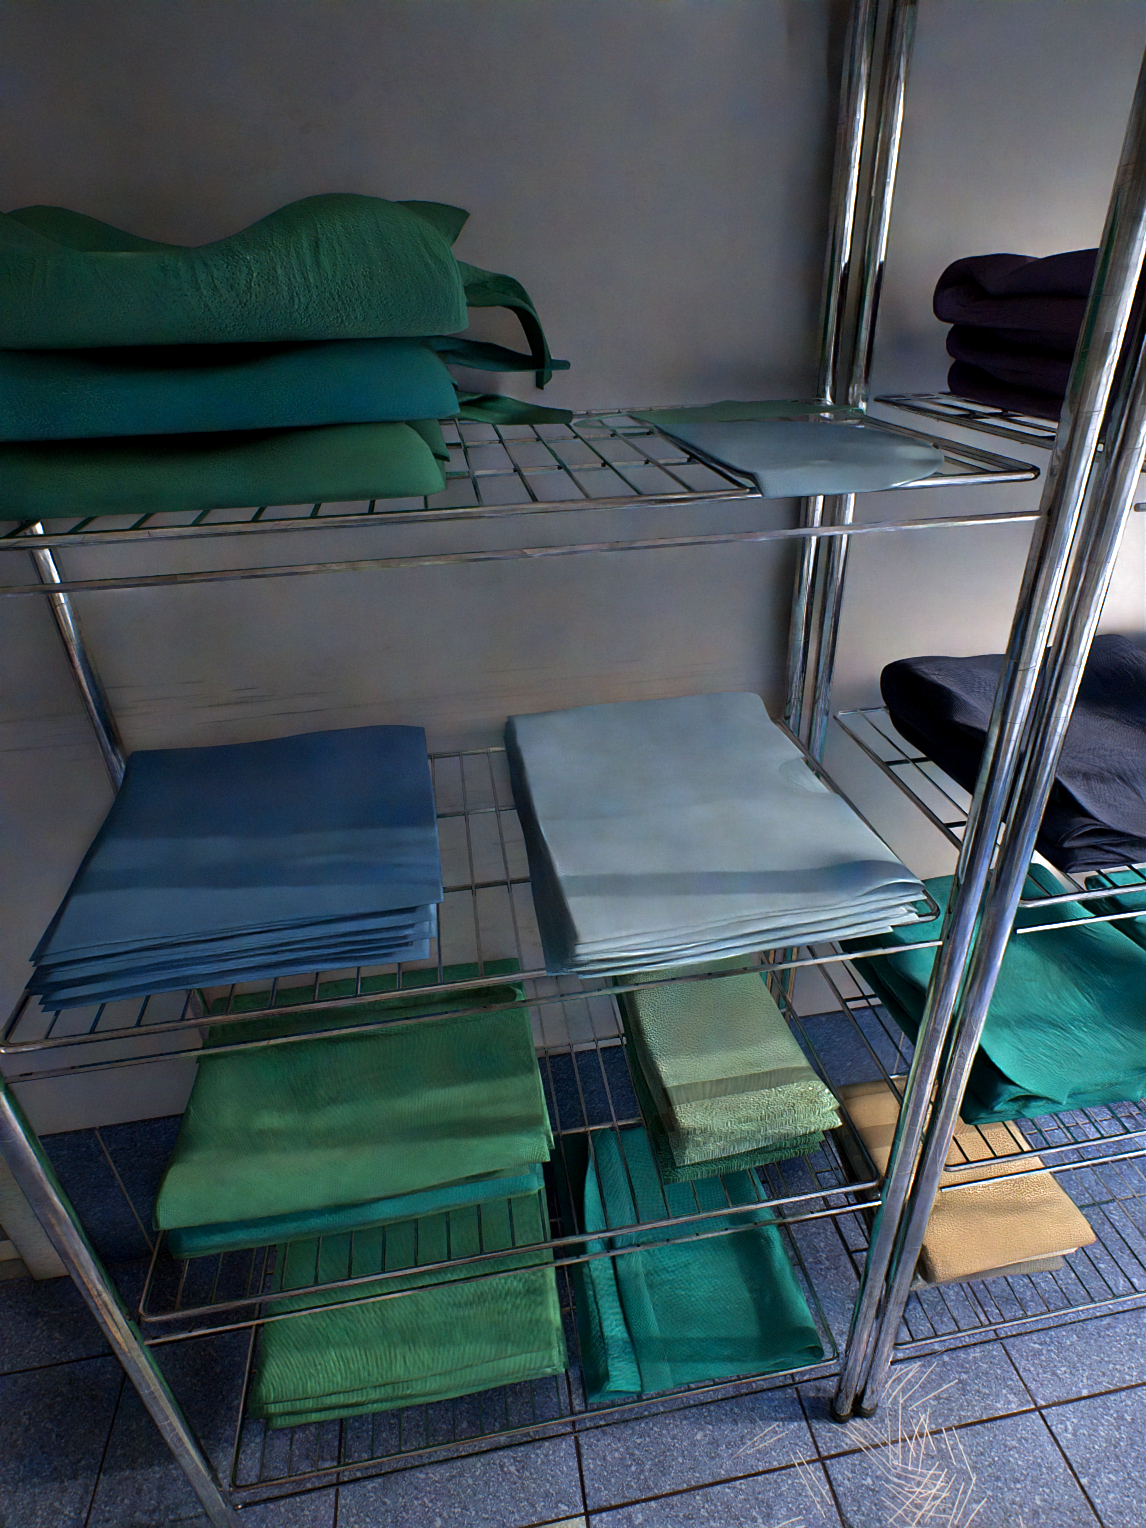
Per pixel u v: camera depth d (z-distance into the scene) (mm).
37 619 867
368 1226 865
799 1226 1376
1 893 1010
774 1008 1040
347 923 671
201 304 424
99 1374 1215
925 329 881
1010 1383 1175
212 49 681
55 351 482
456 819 1070
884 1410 1151
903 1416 1145
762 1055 971
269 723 965
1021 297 710
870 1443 1120
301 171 728
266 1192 809
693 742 926
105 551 847
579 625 972
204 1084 935
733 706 975
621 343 837
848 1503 1066
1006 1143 1240
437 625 943
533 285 800
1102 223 861
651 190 779
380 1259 1152
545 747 924
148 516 495
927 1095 821
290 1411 1011
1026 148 816
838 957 716
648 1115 968
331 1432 1146
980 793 659
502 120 735
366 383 462
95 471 459
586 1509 1068
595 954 650
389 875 705
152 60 678
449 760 1027
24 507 463
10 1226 1263
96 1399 1187
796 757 896
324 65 697
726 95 754
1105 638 984
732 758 894
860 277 822
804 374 882
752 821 791
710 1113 903
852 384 864
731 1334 1093
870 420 745
